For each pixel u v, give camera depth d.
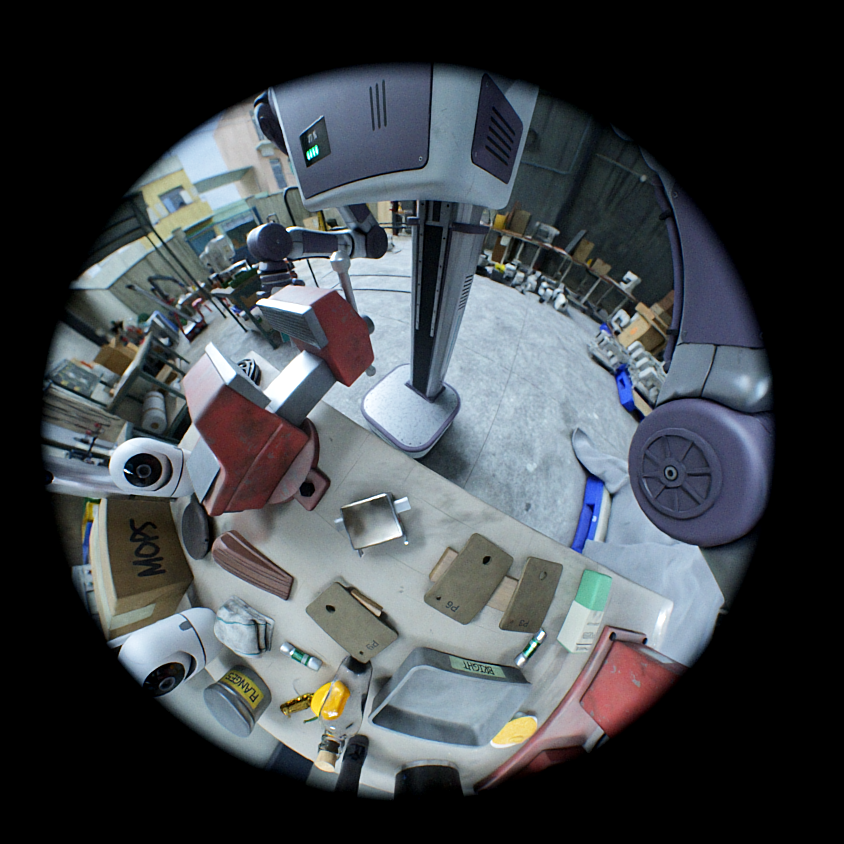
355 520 0.132
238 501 0.104
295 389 0.141
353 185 0.080
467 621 0.104
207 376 0.068
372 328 0.197
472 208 0.148
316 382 0.162
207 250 0.466
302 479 0.159
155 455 0.089
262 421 0.103
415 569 0.138
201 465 0.087
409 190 0.074
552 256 2.290
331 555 0.141
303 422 0.182
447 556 0.135
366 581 0.132
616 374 1.281
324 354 0.143
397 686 0.064
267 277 0.188
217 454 0.076
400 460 0.181
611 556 0.402
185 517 0.119
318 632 0.103
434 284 0.311
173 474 0.110
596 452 0.801
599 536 0.558
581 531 0.706
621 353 1.066
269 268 0.176
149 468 0.079
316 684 0.070
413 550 0.146
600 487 0.708
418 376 0.690
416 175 0.058
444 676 0.081
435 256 0.250
